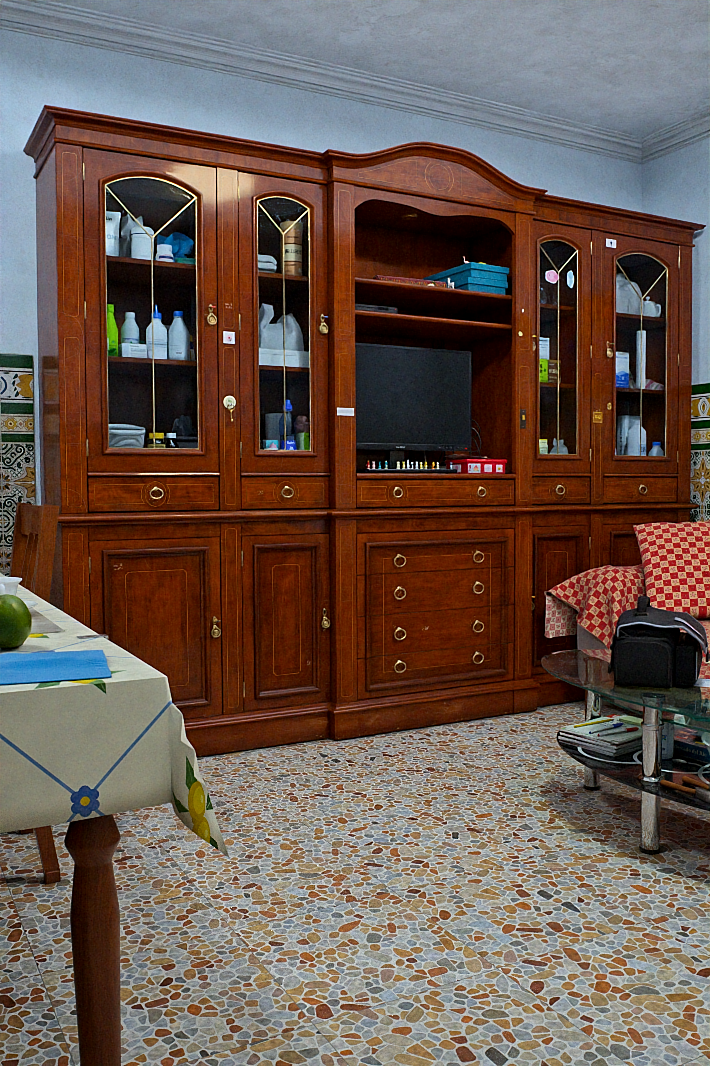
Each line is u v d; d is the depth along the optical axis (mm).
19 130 3316
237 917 2070
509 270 3980
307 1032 1624
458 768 3170
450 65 3793
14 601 1237
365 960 1877
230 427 3323
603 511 4168
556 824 2633
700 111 4251
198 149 3216
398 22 3431
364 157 3433
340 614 3518
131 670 1103
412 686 3691
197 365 3261
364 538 3556
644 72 3847
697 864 2337
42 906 2121
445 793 2911
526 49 3648
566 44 3603
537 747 3416
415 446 3819
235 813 2740
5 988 1764
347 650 3540
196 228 3234
